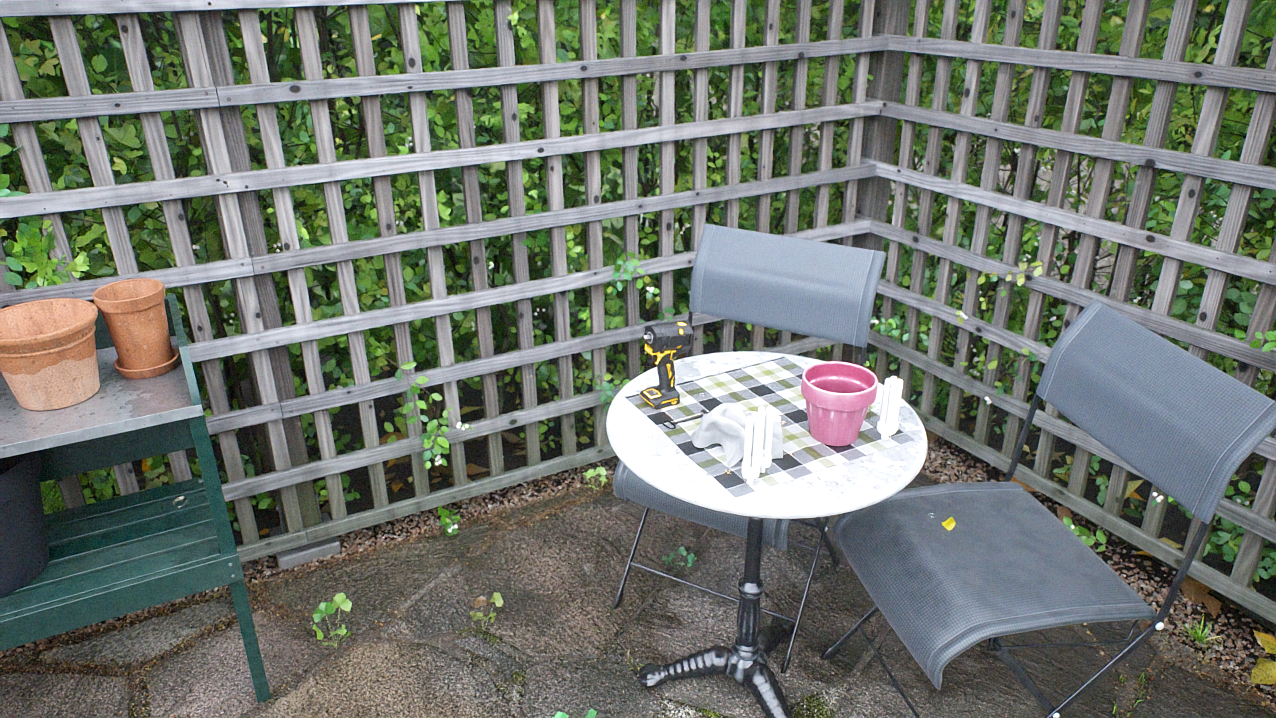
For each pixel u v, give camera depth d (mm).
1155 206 2758
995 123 2607
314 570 2568
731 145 2787
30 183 1974
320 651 2281
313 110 2186
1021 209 2592
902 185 3009
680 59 2574
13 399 1807
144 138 2150
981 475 2999
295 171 2196
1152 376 1739
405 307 2452
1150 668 2240
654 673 2154
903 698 2025
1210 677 2210
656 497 2143
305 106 2365
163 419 1765
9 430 1699
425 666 2237
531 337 2698
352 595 2467
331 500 2583
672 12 2533
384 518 2660
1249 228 2698
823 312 2253
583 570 2558
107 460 2111
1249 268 2088
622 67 2499
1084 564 1819
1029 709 2119
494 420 2714
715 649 2122
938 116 2785
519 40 2506
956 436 3001
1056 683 2190
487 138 2626
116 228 2082
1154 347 1764
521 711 2115
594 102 2520
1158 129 2225
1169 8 2837
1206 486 1600
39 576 1881
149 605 1893
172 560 1924
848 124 3309
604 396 2792
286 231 2259
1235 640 2335
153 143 2054
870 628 2351
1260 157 2045
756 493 1600
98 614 1849
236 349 2282
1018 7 2491
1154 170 2259
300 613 2398
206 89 2045
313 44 2134
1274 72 1962
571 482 2966
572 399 2823
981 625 1654
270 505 2740
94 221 2278
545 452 3116
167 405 1784
